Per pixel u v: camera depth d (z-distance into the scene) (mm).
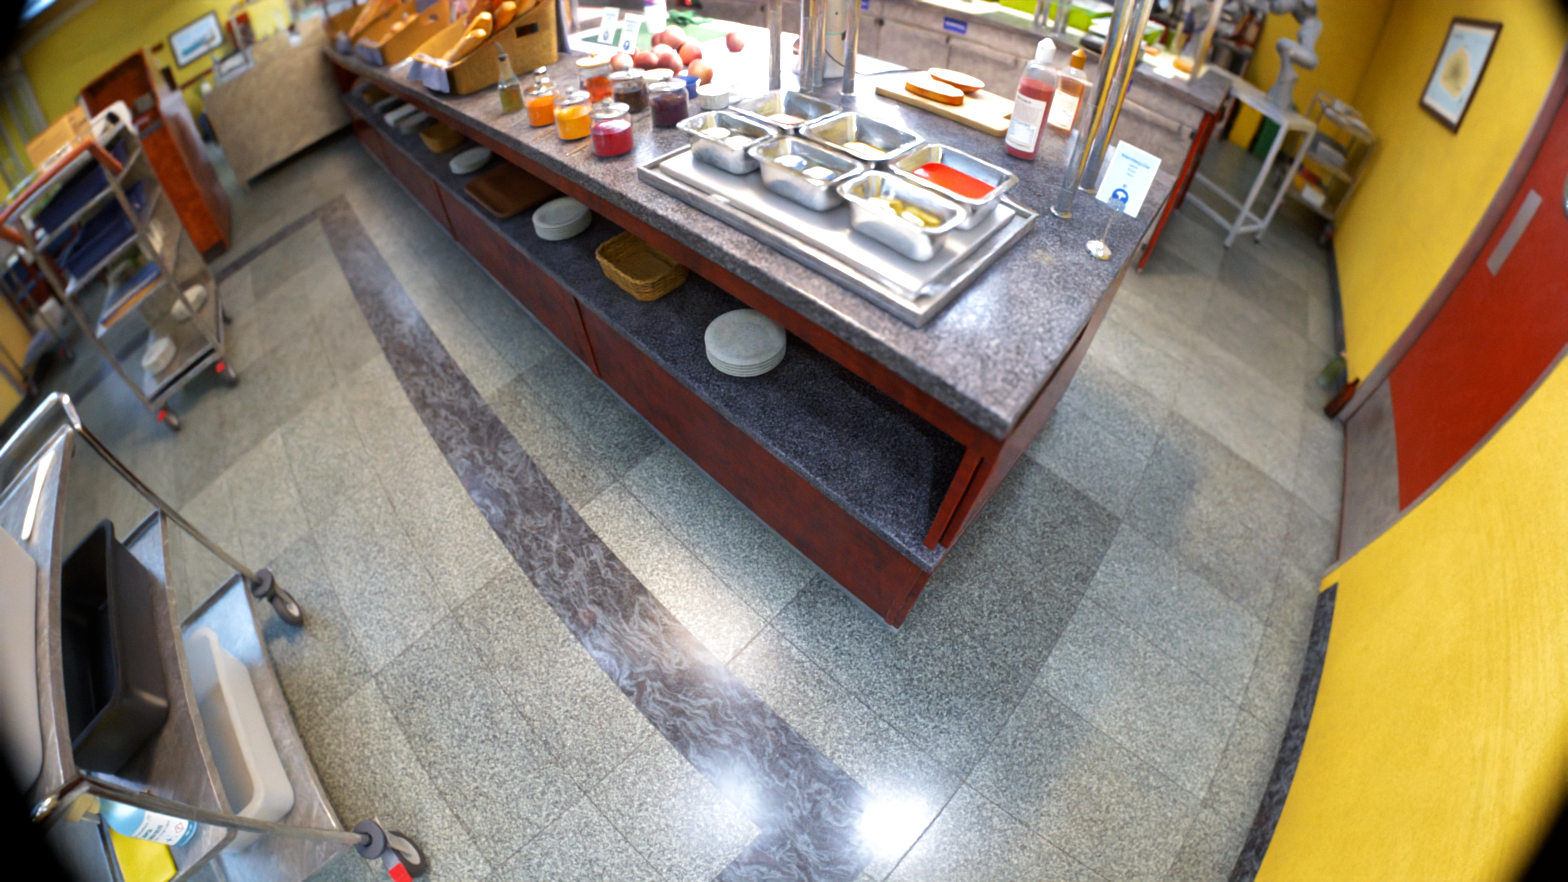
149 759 447
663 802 1023
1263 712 1087
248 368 1806
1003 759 1091
